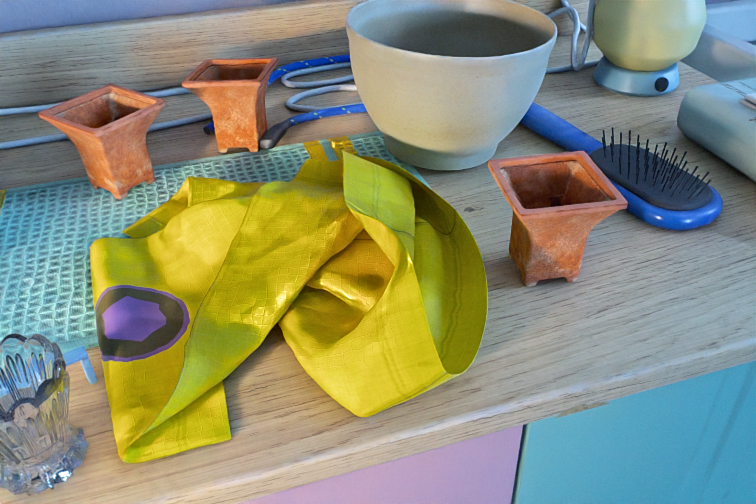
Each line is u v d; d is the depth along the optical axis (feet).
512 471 1.360
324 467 1.095
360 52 1.636
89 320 1.340
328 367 1.138
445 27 1.972
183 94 2.266
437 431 1.132
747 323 1.311
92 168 1.698
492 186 1.745
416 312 1.097
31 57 2.123
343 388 1.132
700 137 1.846
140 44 2.199
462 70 1.523
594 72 2.292
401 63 1.549
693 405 1.429
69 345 1.284
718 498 1.719
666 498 1.632
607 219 1.611
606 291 1.397
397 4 1.908
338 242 1.395
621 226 1.587
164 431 1.115
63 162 1.896
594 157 1.743
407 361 1.102
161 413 1.076
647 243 1.530
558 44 2.584
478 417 1.147
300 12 2.295
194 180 1.665
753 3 2.795
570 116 2.071
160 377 1.203
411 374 1.105
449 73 1.531
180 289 1.390
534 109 2.003
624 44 2.084
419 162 1.792
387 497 1.280
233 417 1.148
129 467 1.071
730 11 2.765
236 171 1.815
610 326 1.311
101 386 1.211
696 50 2.562
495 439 1.281
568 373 1.214
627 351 1.256
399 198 1.534
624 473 1.502
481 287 1.348
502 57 1.521
